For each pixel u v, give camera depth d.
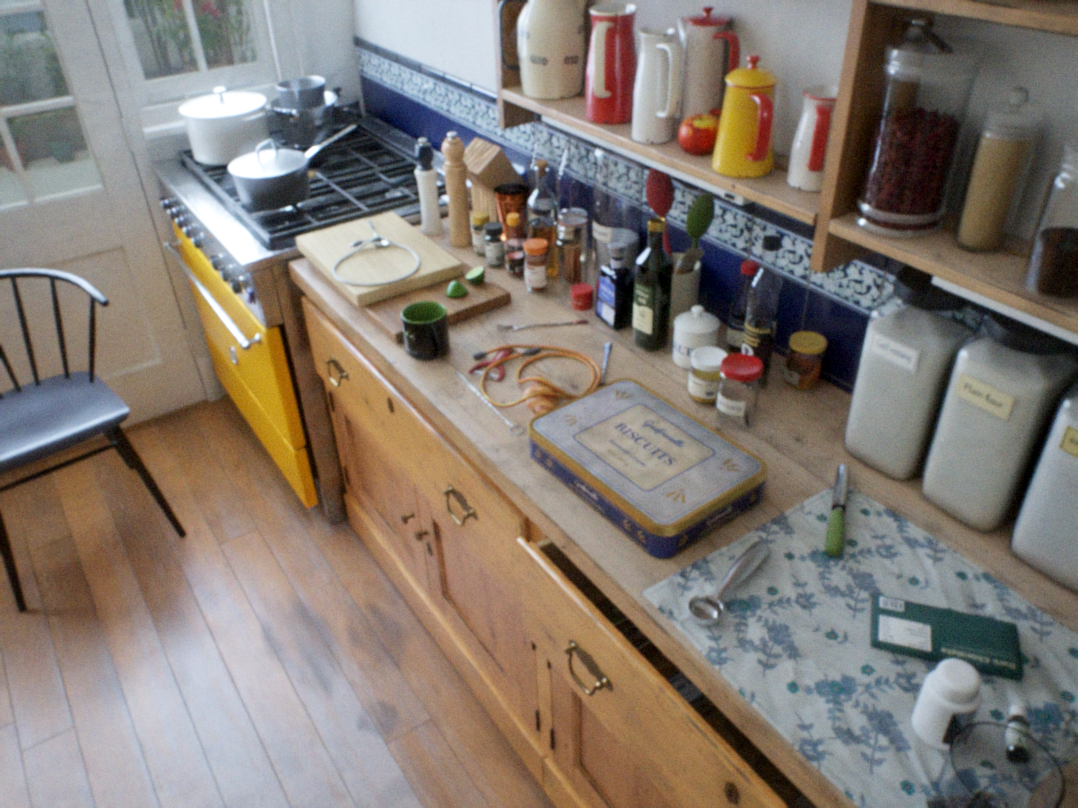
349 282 1.903
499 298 1.908
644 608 1.199
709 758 1.128
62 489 2.843
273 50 2.810
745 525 1.326
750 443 1.492
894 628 1.135
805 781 1.004
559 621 1.397
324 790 1.940
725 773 1.106
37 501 2.797
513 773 1.957
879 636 1.125
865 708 1.056
